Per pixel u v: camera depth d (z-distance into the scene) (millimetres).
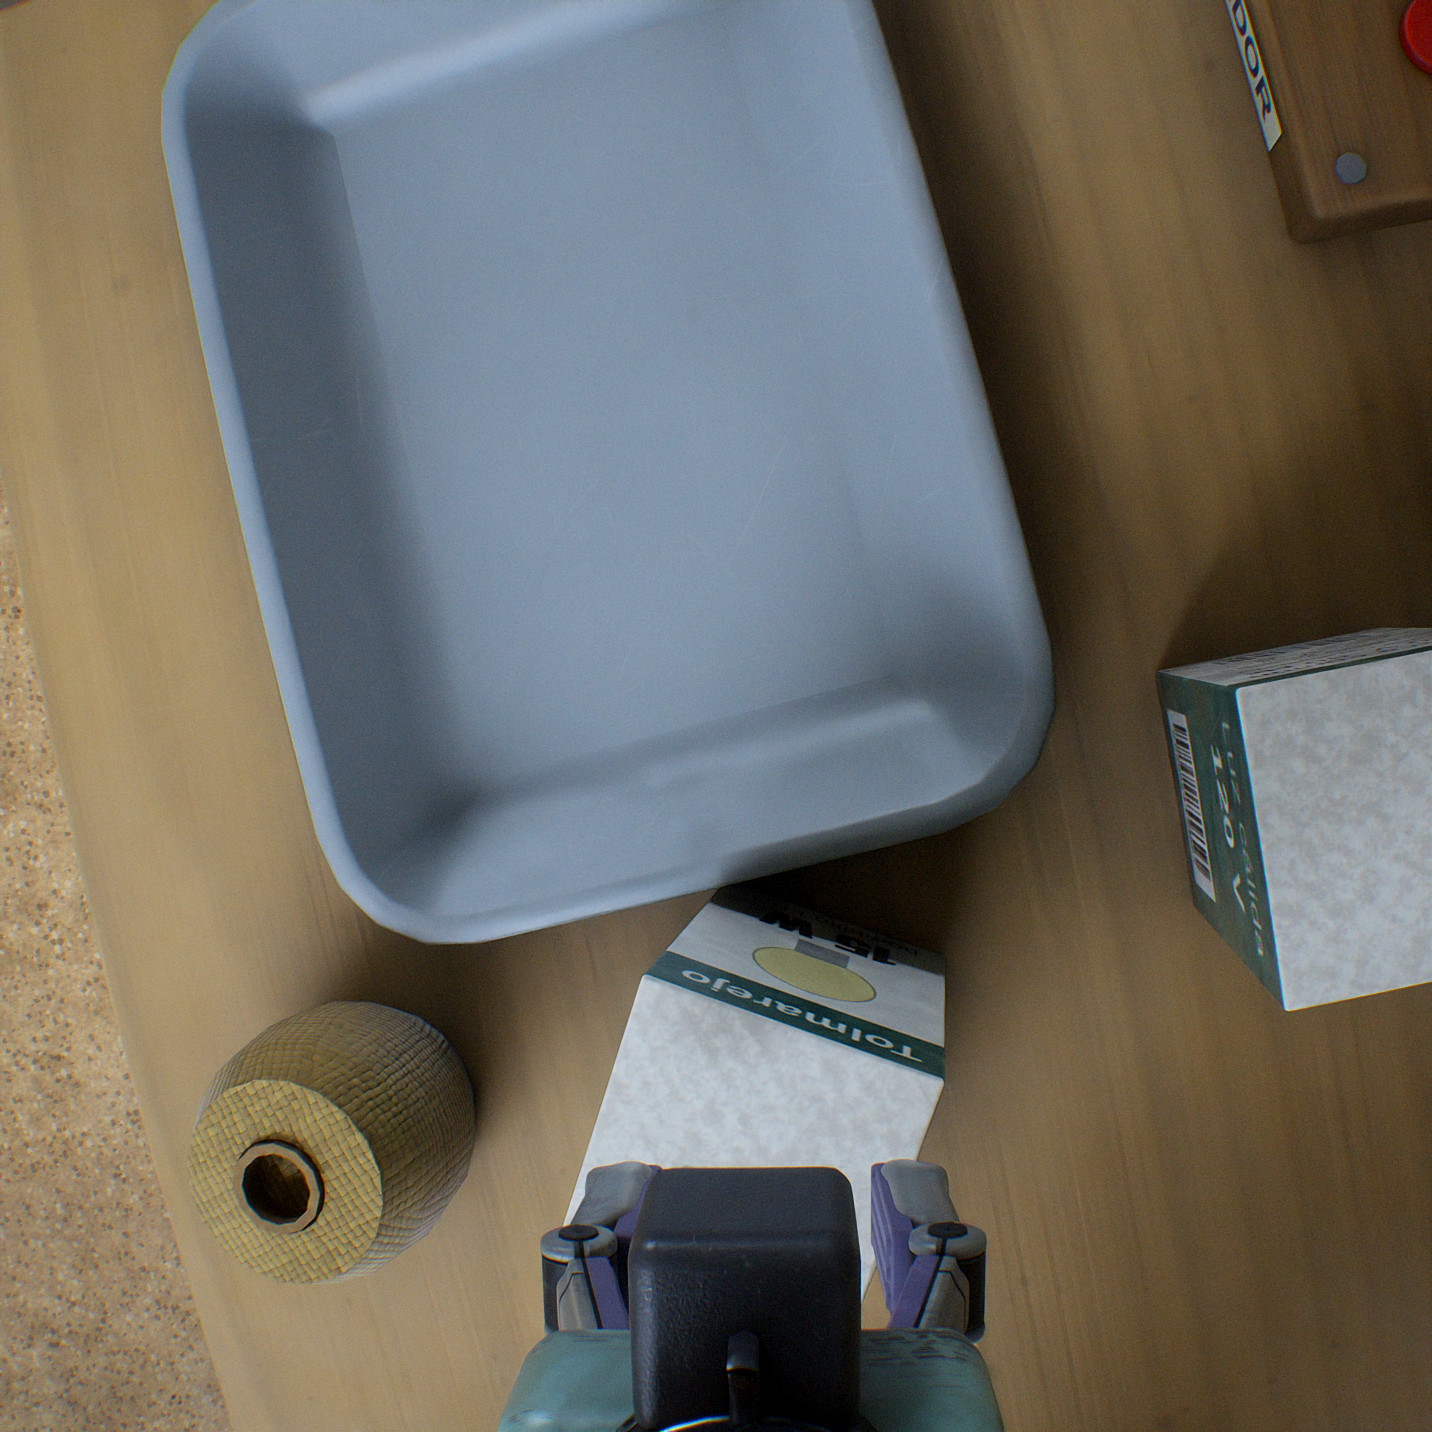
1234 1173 389
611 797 396
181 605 421
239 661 419
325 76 395
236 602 418
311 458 392
